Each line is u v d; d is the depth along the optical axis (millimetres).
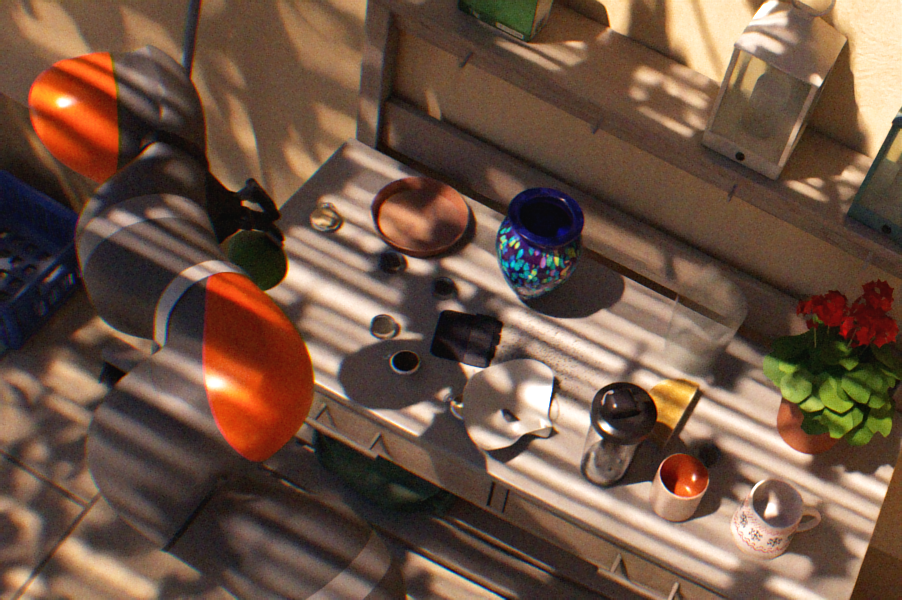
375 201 1961
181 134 1134
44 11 2173
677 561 1769
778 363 1883
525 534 2348
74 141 1116
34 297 2383
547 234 1973
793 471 1952
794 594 1804
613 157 1984
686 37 1780
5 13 2216
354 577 1030
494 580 2261
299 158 2225
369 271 1897
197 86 2178
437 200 2036
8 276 2488
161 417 944
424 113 2016
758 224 1988
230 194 1339
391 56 1940
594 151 1987
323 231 1907
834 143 1812
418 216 1998
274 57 2064
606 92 1704
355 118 2105
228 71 2124
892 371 1897
